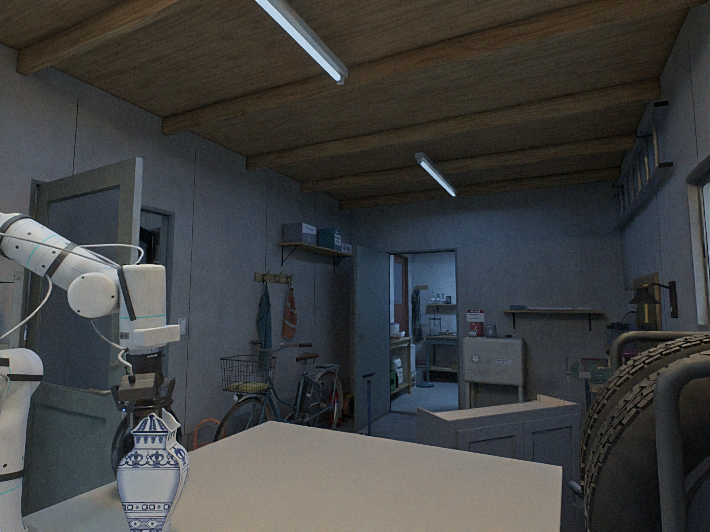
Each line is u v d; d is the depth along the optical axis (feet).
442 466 4.683
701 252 6.696
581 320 14.587
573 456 7.684
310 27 6.743
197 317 10.770
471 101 9.207
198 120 9.502
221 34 6.920
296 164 13.387
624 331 11.807
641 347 11.035
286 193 14.570
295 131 10.819
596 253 14.572
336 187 14.707
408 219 17.725
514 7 6.284
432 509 3.705
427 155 12.565
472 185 15.613
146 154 9.627
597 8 6.090
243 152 12.327
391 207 18.116
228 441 5.526
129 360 3.093
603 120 10.157
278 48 7.298
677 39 6.988
